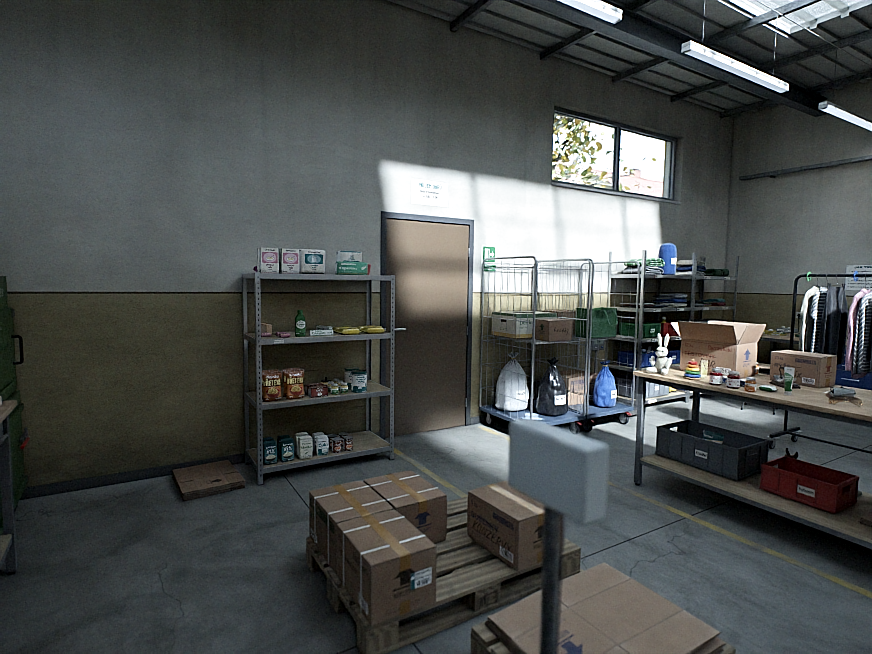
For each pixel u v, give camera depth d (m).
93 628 2.146
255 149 3.965
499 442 4.710
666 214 6.713
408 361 4.832
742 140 7.271
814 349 4.346
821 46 5.137
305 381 4.320
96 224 3.466
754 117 7.123
